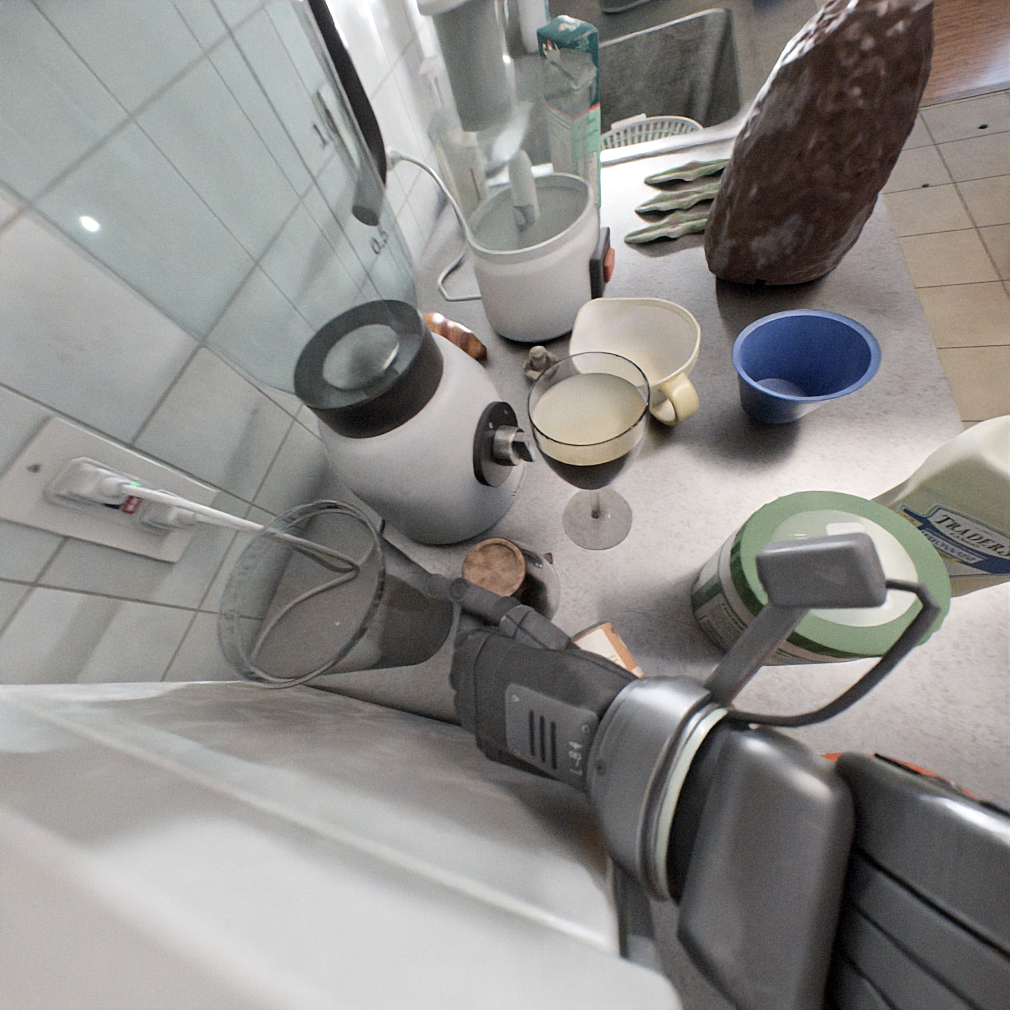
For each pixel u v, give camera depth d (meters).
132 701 0.195
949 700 0.230
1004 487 0.154
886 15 0.247
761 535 0.186
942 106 1.709
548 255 0.367
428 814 0.130
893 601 0.161
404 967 0.068
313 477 0.443
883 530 0.173
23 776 0.107
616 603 0.306
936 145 1.617
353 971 0.066
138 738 0.149
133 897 0.074
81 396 0.251
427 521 0.313
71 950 0.071
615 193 0.554
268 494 0.388
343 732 0.210
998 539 0.171
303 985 0.062
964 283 1.308
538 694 0.144
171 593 0.310
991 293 1.266
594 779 0.117
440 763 0.188
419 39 0.577
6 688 0.178
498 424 0.291
